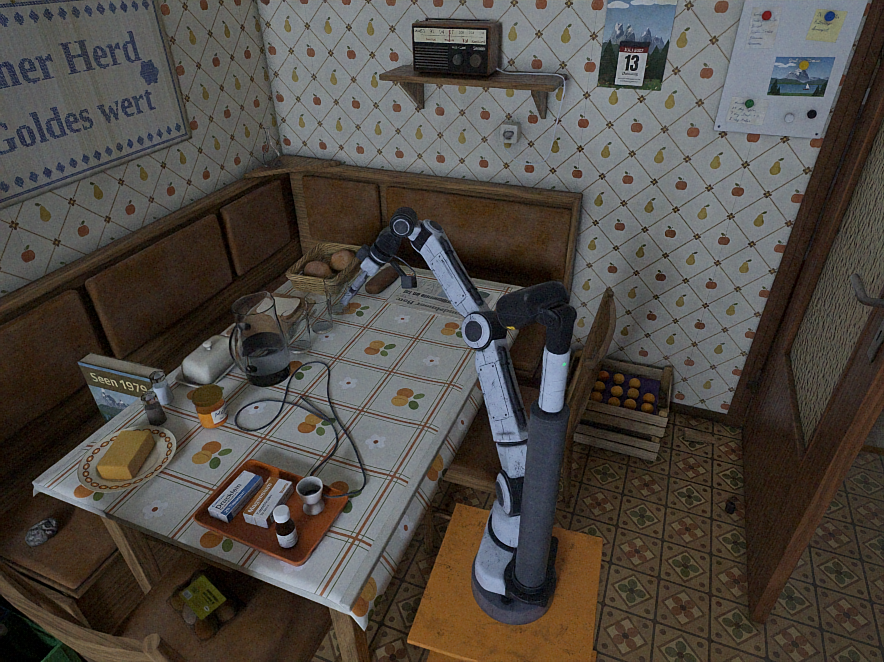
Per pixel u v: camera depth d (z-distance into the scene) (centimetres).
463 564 122.1
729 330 216.4
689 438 229.9
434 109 213.8
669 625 168.3
